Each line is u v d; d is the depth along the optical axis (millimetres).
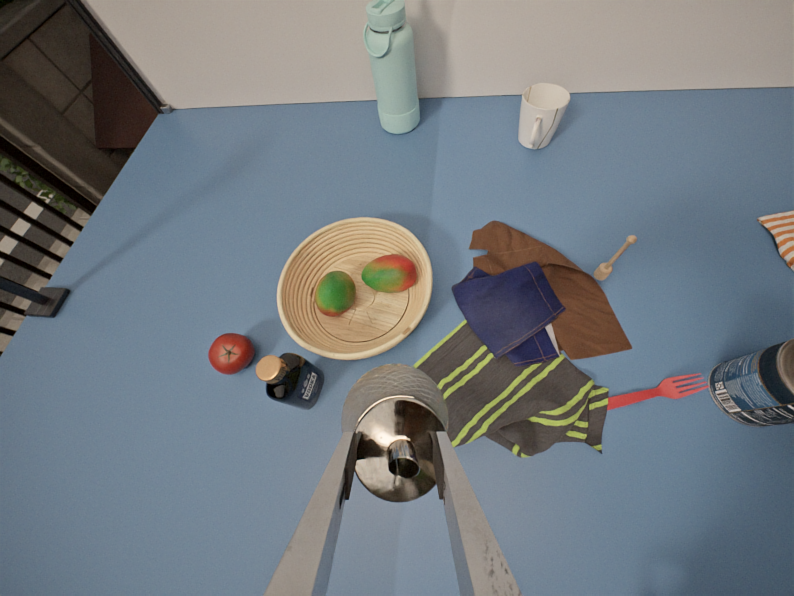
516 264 566
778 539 376
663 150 662
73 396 548
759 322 490
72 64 1237
